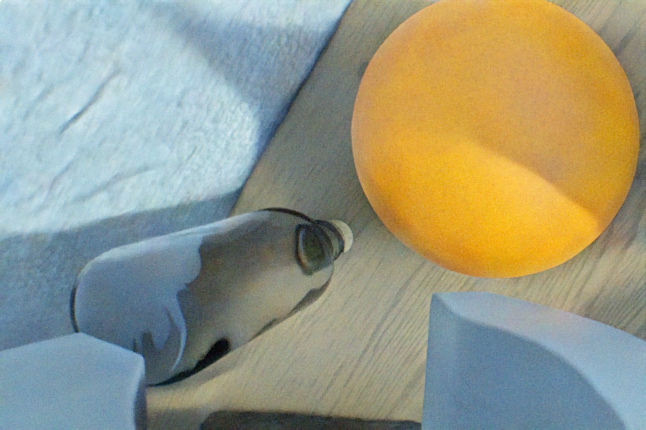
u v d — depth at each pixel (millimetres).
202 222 248
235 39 189
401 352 253
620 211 222
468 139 156
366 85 175
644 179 218
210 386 276
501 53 159
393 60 167
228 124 217
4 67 131
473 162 157
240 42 192
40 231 174
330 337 258
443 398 110
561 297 234
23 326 196
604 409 69
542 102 159
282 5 197
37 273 185
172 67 174
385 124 164
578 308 234
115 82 160
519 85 157
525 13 169
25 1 125
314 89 234
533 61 160
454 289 242
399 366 255
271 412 273
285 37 210
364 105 173
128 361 73
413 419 259
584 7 208
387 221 183
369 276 248
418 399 257
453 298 115
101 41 147
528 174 160
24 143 149
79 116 157
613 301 230
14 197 157
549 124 159
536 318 99
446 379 108
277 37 206
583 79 166
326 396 265
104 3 141
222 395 276
